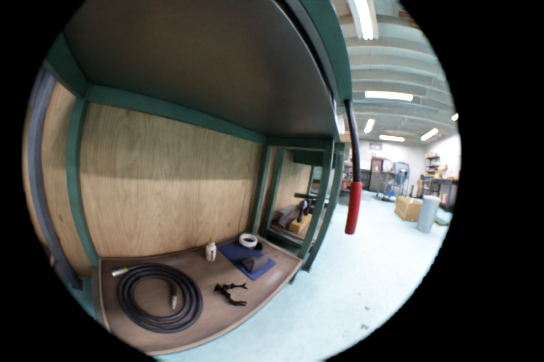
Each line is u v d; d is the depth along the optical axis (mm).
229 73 194
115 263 201
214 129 482
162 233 399
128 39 85
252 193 760
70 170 133
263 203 859
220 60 160
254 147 729
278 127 492
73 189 137
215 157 556
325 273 475
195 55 148
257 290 288
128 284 152
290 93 225
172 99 331
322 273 482
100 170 243
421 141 1560
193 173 489
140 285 181
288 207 944
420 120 1034
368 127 2977
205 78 216
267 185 866
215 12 75
